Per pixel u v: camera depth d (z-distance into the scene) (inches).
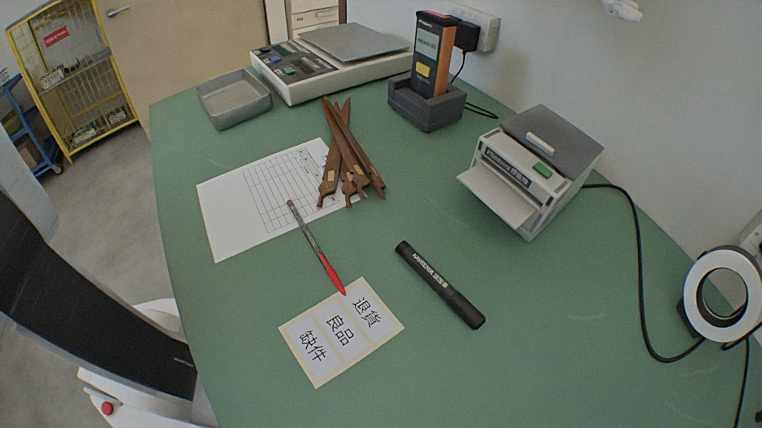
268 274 12.64
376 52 22.89
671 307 10.47
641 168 14.87
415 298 12.02
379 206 15.35
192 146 18.72
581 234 14.08
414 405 9.12
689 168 11.65
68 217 54.87
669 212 13.71
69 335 9.71
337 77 21.85
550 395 8.85
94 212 56.43
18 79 45.77
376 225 14.55
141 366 14.39
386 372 9.98
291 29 82.17
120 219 55.45
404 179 16.67
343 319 11.34
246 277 12.48
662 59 10.97
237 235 13.95
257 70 25.24
